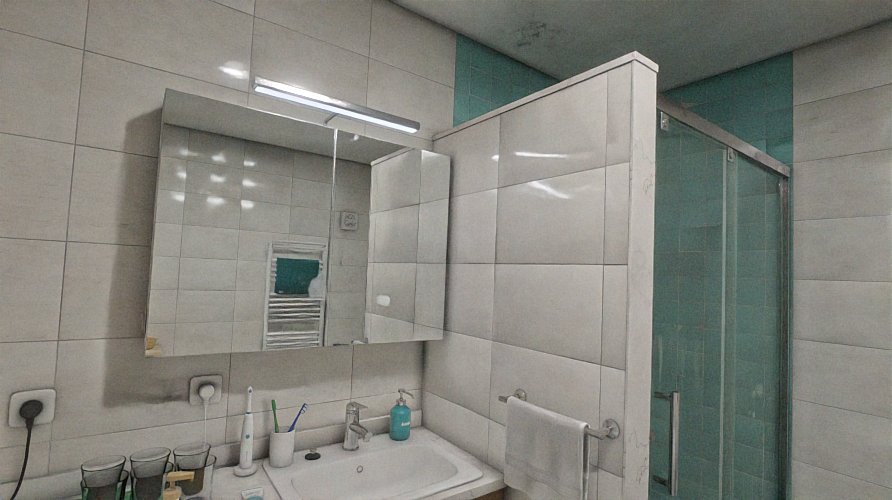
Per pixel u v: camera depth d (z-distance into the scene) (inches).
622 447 39.03
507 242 53.00
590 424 41.88
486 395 54.32
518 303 50.83
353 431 54.06
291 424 54.64
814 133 69.19
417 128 55.46
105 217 43.82
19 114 40.06
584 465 39.61
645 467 40.52
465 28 70.44
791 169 71.43
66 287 41.92
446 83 70.16
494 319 54.03
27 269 40.26
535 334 48.38
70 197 42.24
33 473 40.24
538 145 49.84
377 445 56.57
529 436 43.97
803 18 63.47
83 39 42.93
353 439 54.66
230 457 49.77
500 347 52.81
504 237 53.49
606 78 42.93
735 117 78.84
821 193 68.00
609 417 40.29
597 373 41.63
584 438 39.85
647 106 41.67
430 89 68.23
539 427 42.88
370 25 62.15
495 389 53.05
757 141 75.76
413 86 66.34
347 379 59.23
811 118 69.62
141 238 45.61
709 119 82.52
